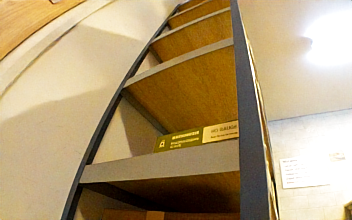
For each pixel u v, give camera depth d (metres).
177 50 0.839
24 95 0.295
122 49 0.636
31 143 0.311
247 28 1.729
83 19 0.446
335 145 2.438
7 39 0.236
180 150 0.292
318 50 1.830
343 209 1.968
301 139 2.740
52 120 0.368
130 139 0.648
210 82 0.591
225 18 0.677
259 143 0.237
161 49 0.834
